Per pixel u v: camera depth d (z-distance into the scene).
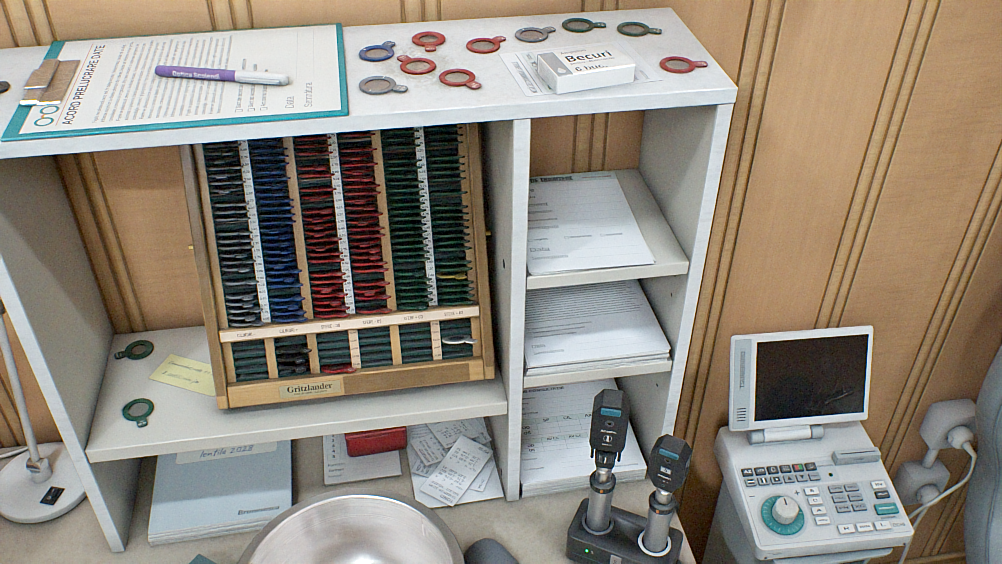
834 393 1.430
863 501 1.372
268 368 1.134
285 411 1.144
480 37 1.018
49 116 0.860
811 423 1.439
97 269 1.202
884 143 1.290
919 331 1.549
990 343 1.601
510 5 1.070
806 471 1.405
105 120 0.854
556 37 1.019
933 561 2.027
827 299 1.464
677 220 1.092
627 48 0.996
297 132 0.873
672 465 1.054
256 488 1.268
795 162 1.283
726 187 1.289
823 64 1.191
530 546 1.223
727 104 0.935
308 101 0.886
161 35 1.012
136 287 1.229
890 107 1.251
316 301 1.114
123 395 1.164
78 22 0.999
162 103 0.881
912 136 1.288
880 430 1.705
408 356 1.176
